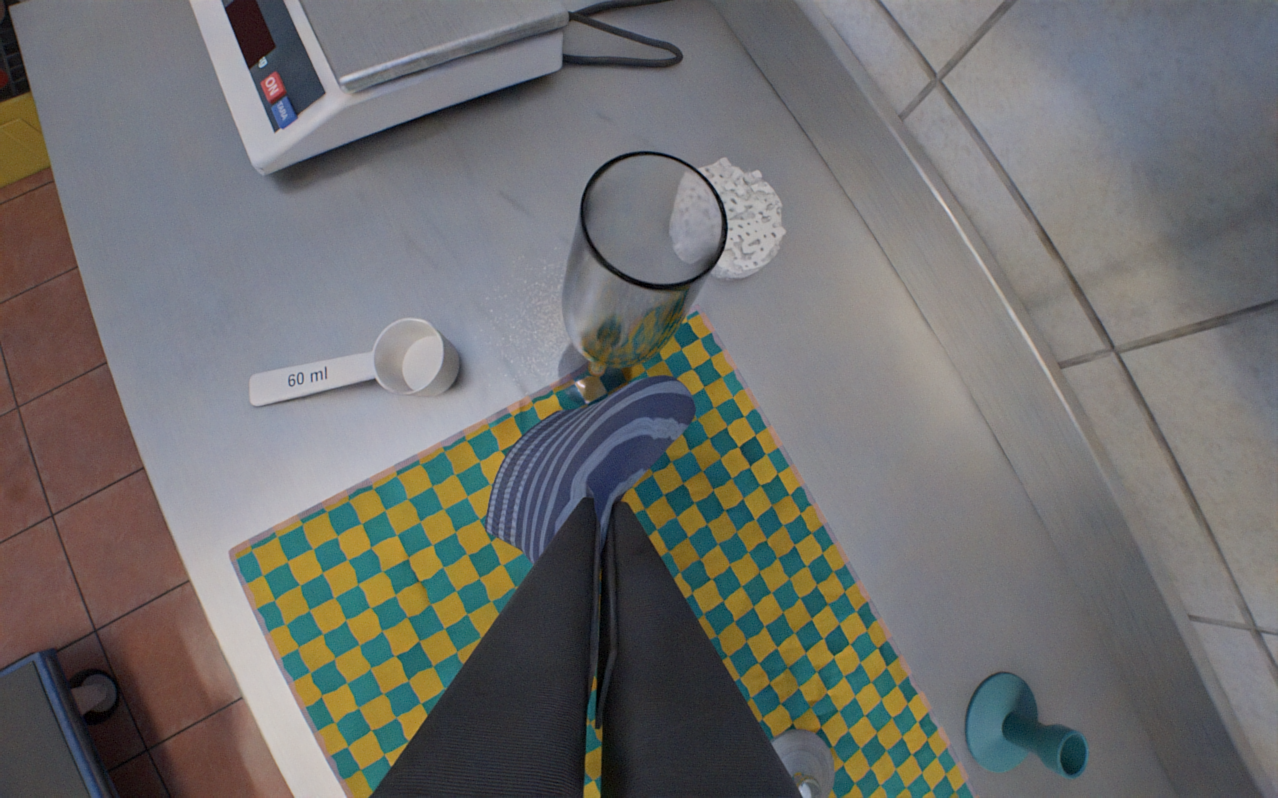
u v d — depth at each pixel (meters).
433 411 0.337
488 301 0.361
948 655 0.367
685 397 0.167
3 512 0.934
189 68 0.357
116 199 0.324
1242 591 0.290
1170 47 0.216
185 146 0.343
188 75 0.356
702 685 0.065
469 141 0.388
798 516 0.368
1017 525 0.406
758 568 0.353
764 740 0.058
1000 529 0.401
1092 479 0.350
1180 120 0.227
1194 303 0.258
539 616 0.073
